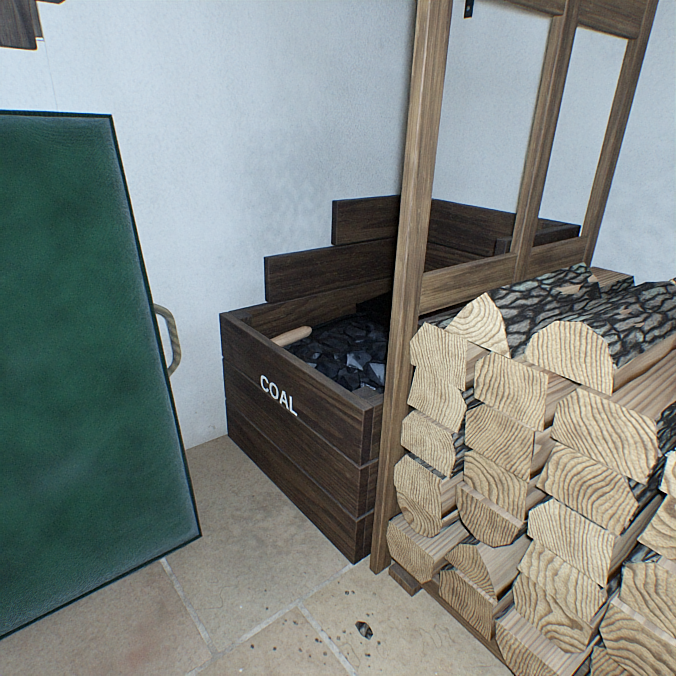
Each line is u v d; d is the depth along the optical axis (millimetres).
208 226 1021
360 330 1234
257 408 1053
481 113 1126
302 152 1105
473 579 711
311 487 944
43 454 712
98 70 804
